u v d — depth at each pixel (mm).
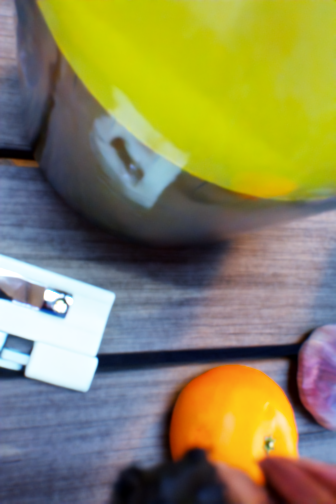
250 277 267
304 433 263
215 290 259
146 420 237
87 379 208
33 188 236
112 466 228
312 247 283
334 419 236
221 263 263
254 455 200
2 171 232
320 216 288
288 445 212
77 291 213
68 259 236
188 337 250
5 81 239
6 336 217
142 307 245
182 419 210
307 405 243
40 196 236
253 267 268
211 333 255
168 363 261
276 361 266
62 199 240
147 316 245
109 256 243
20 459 216
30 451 218
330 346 242
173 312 250
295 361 269
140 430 235
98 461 227
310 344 249
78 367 207
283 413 215
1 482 212
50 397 224
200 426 203
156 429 237
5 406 217
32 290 209
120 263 244
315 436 265
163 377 242
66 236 238
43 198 237
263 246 272
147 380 240
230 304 261
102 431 229
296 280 276
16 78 241
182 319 251
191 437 203
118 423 232
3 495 212
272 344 266
